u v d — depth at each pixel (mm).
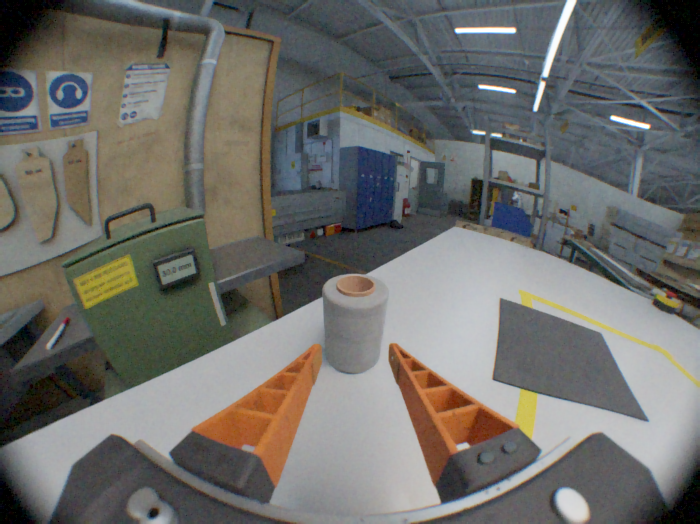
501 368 169
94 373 319
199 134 531
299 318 265
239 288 1024
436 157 8023
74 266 112
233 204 873
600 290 296
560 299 286
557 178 4597
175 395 126
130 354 224
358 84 6669
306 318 266
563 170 4236
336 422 137
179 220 288
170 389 129
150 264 257
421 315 275
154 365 275
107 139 256
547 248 3641
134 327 237
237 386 158
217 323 402
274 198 1784
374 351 181
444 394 61
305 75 4847
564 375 124
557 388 114
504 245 652
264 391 63
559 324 212
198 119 495
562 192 4628
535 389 128
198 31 246
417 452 107
